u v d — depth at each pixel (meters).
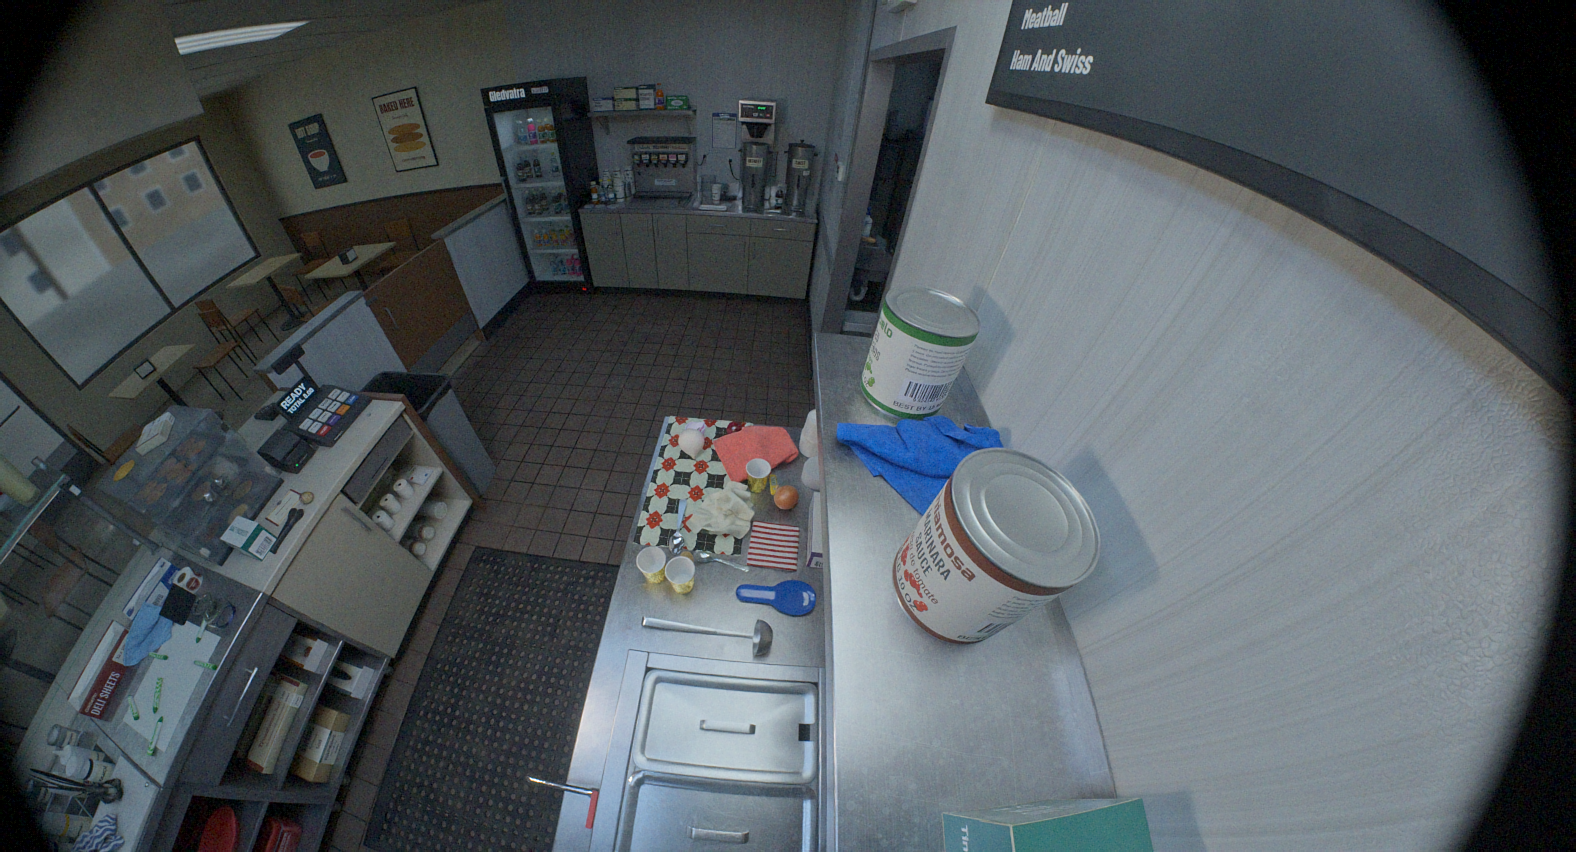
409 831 1.072
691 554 1.086
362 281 3.208
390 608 1.440
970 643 0.416
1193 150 0.235
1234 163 0.200
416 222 3.870
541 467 2.404
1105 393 0.396
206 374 2.900
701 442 1.334
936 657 0.412
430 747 1.310
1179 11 0.204
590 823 0.597
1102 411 0.399
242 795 0.662
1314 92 0.124
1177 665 0.261
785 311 3.848
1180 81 0.229
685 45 2.726
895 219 3.568
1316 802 0.117
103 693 0.478
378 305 2.103
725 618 1.005
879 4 1.393
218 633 0.746
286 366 1.190
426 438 1.666
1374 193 0.107
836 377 0.744
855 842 0.291
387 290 2.154
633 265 3.644
